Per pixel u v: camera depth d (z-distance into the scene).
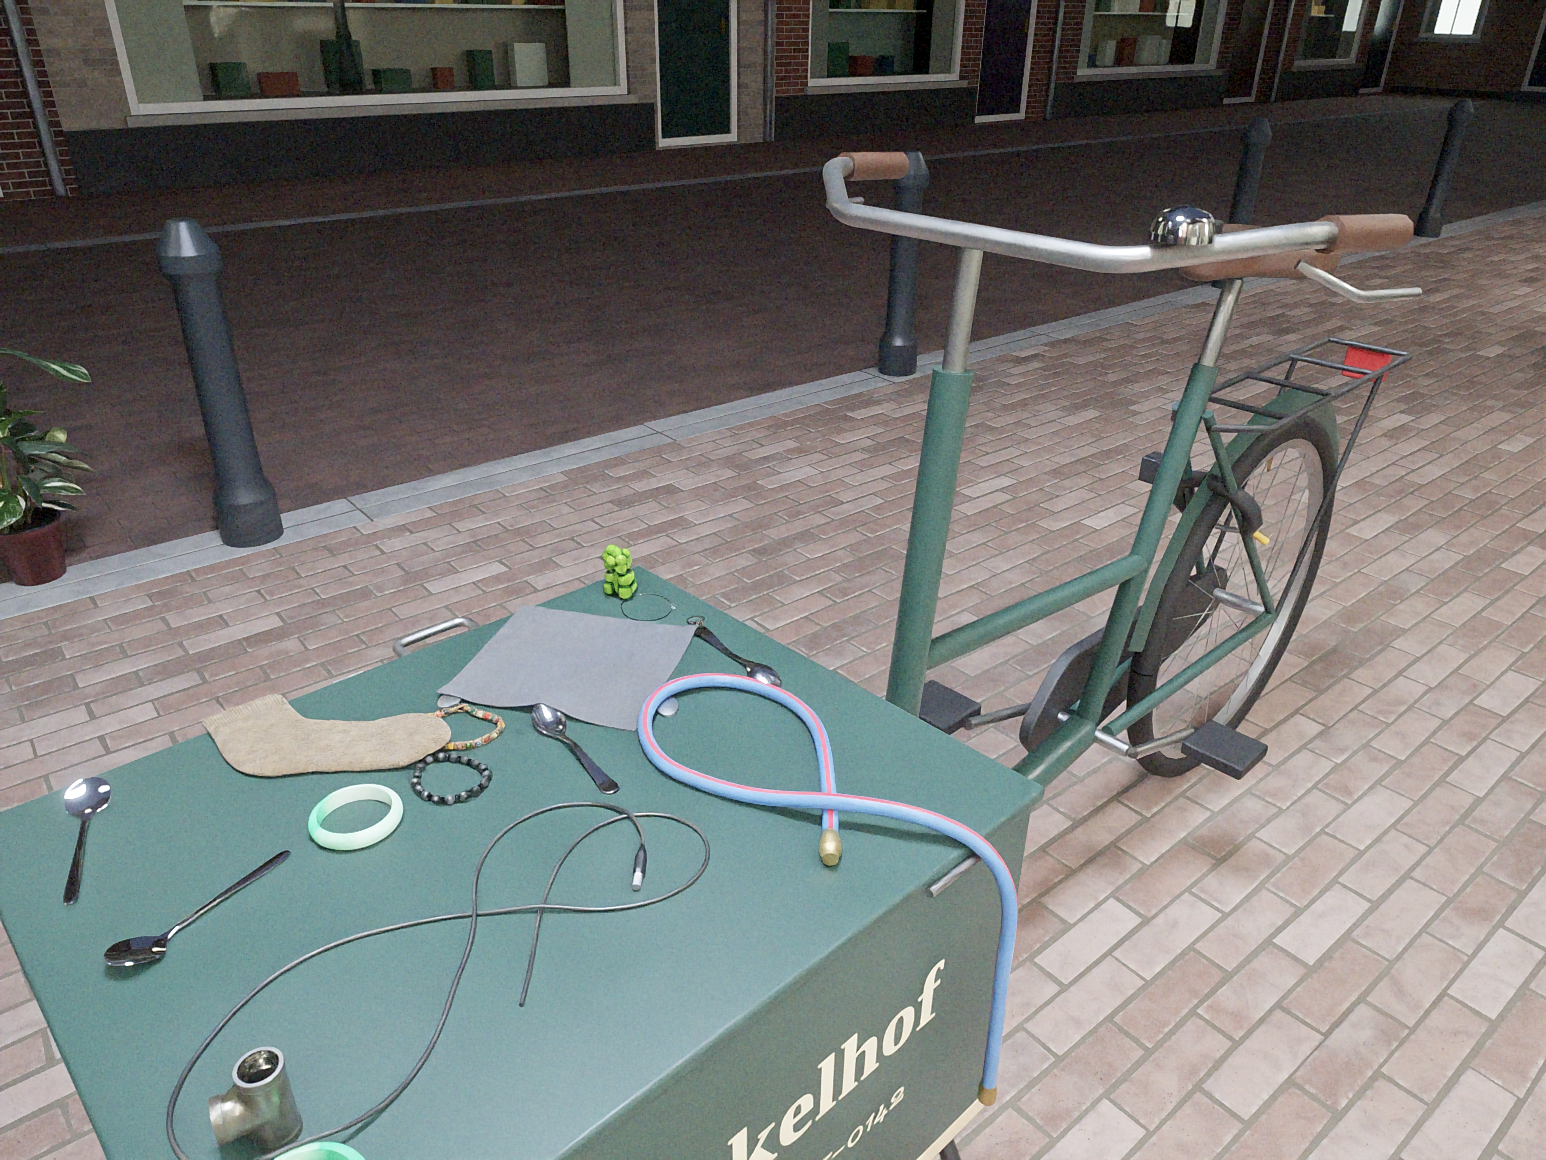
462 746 0.941
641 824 0.861
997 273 5.811
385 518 2.972
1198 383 1.477
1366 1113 1.401
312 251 6.100
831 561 2.774
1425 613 2.573
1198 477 1.634
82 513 2.974
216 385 2.627
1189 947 1.648
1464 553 2.862
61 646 2.371
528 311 4.976
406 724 0.951
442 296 5.208
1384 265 6.130
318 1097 0.645
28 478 2.502
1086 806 1.933
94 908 0.776
